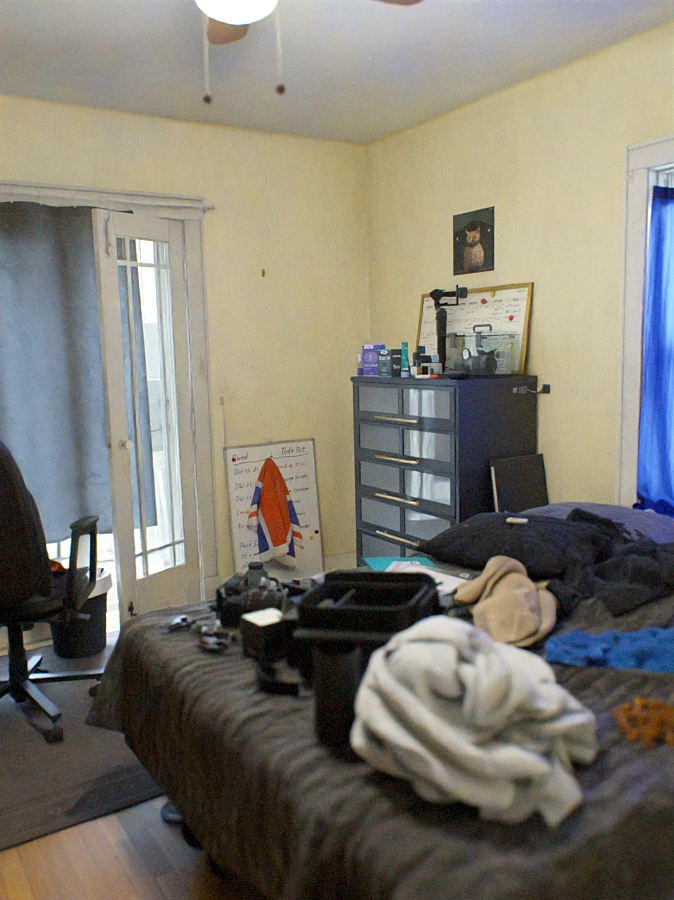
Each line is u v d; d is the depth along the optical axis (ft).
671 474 9.978
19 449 11.731
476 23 9.161
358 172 14.665
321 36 9.423
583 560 7.988
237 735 5.400
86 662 11.494
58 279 11.817
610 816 4.253
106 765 8.622
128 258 11.997
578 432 11.083
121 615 12.299
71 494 12.220
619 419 10.388
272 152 13.666
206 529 13.640
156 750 6.793
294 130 13.503
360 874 4.091
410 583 6.396
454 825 4.190
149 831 7.448
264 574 13.361
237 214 13.427
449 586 8.038
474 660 4.699
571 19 9.119
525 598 6.929
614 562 7.640
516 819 4.125
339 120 12.974
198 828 5.942
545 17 9.043
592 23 9.252
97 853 7.140
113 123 12.150
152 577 12.767
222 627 7.173
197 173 12.967
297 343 14.326
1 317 11.437
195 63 10.203
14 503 8.391
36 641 12.316
